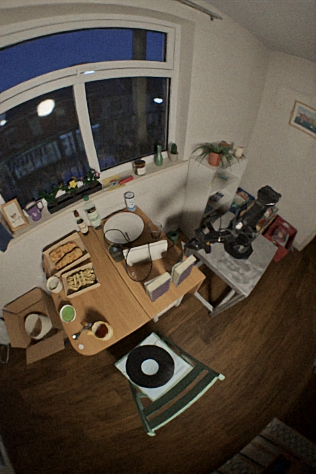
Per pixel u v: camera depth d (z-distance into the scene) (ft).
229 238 2.131
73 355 3.301
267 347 3.559
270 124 4.672
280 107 3.916
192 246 2.473
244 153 6.176
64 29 0.732
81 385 2.688
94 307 2.319
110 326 1.992
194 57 2.110
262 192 2.193
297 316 4.089
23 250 2.622
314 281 4.932
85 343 1.907
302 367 2.717
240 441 1.236
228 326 4.160
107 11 0.736
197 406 2.508
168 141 4.002
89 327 2.090
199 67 2.364
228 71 2.753
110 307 2.348
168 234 5.944
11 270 2.584
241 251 3.007
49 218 2.639
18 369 2.298
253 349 3.589
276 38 1.449
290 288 4.856
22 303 3.167
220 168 3.912
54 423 1.306
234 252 3.085
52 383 2.447
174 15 1.089
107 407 2.328
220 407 2.403
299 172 4.698
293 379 2.508
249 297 4.757
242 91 3.540
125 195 3.540
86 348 1.856
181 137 3.788
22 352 2.823
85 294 2.449
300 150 4.236
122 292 2.535
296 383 2.347
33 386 2.087
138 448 1.283
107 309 2.321
